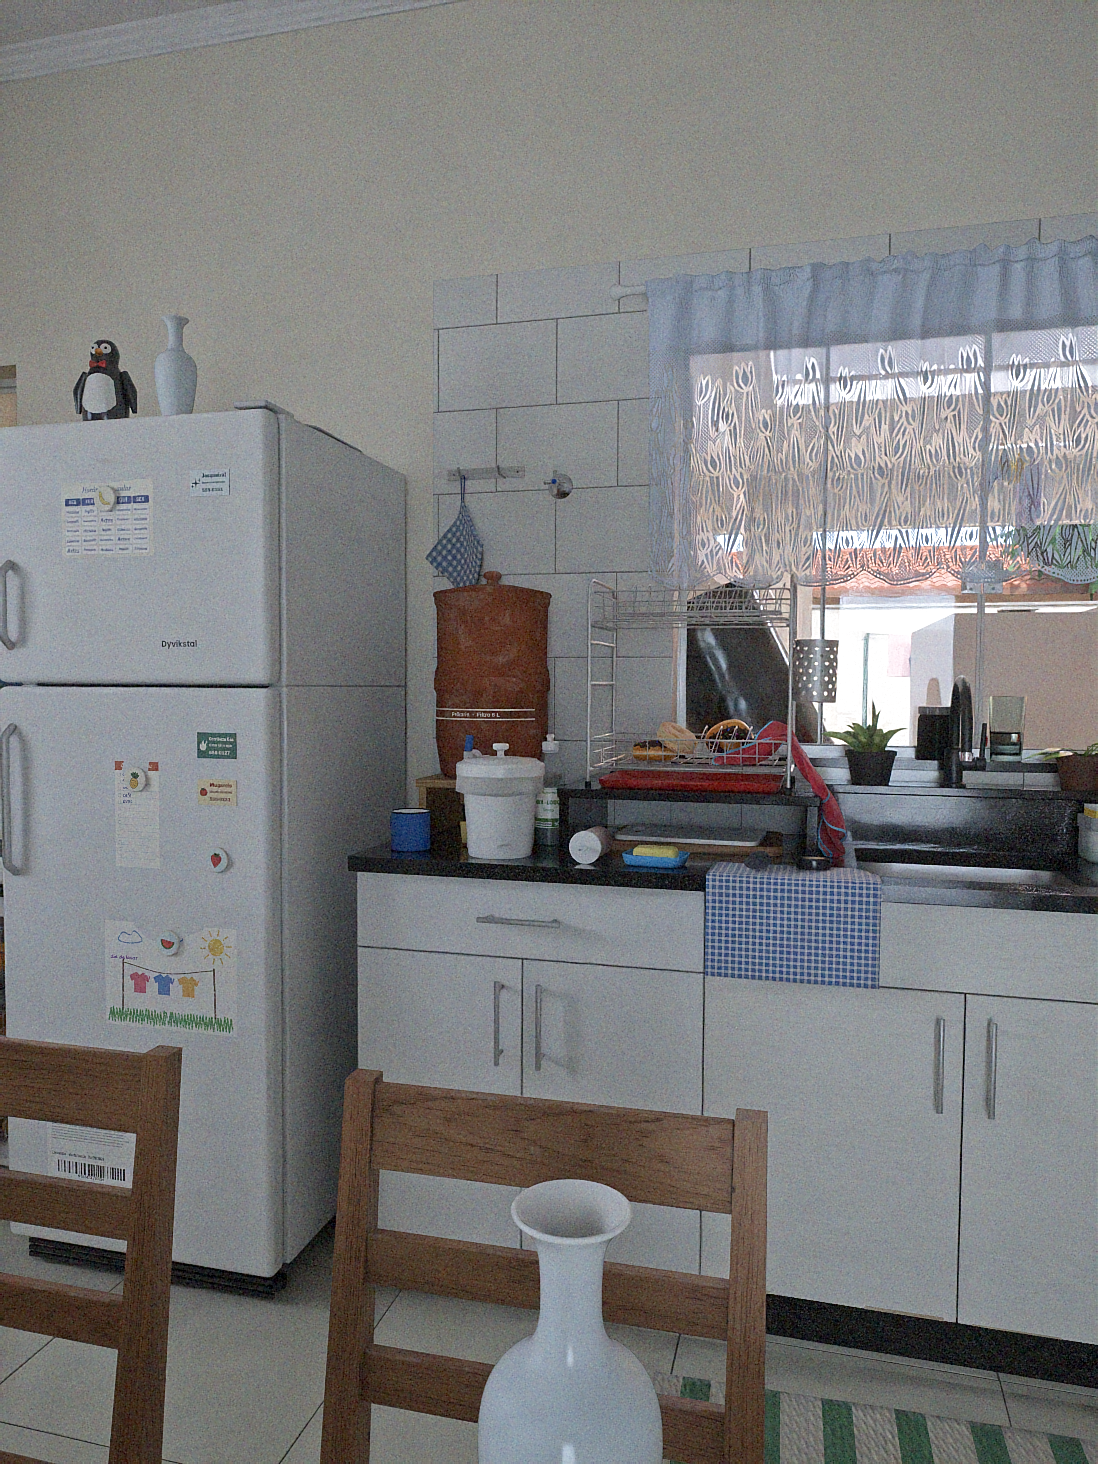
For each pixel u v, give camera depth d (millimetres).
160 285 2781
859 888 1795
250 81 2684
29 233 2881
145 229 2785
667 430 2361
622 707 2495
